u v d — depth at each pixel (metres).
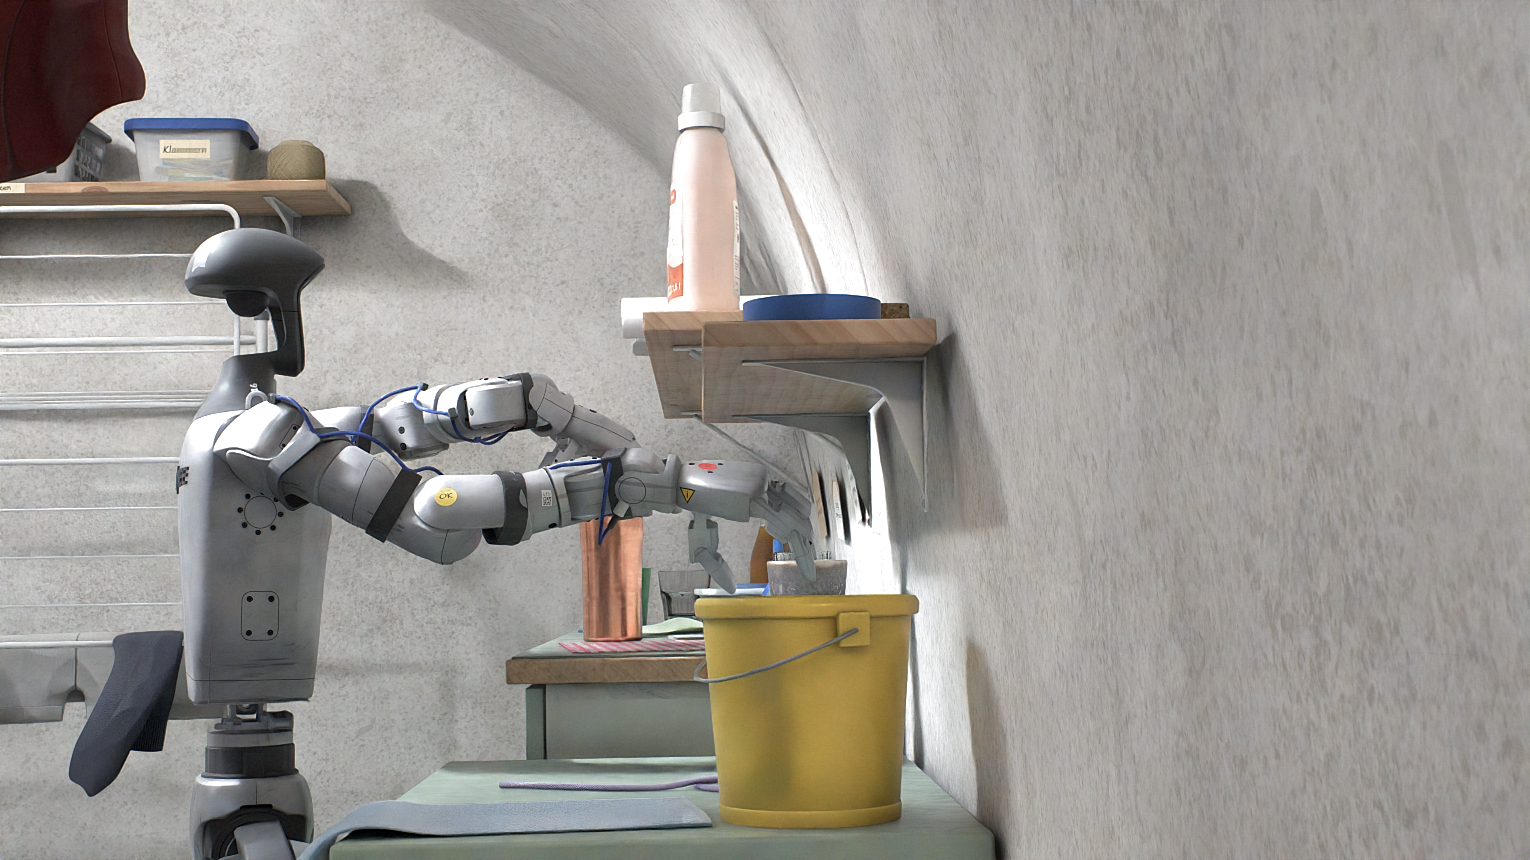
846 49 1.477
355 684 3.308
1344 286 0.567
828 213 1.930
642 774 1.781
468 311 3.359
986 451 1.282
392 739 3.303
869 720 1.391
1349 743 0.602
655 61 2.601
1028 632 1.191
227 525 1.920
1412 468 0.526
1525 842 0.474
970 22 1.044
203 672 1.930
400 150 3.379
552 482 1.869
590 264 3.371
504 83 3.391
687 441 3.351
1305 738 0.646
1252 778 0.716
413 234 3.368
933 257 1.365
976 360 1.267
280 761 1.983
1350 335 0.566
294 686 1.959
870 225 1.656
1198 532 0.766
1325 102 0.561
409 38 3.395
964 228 1.217
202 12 3.387
